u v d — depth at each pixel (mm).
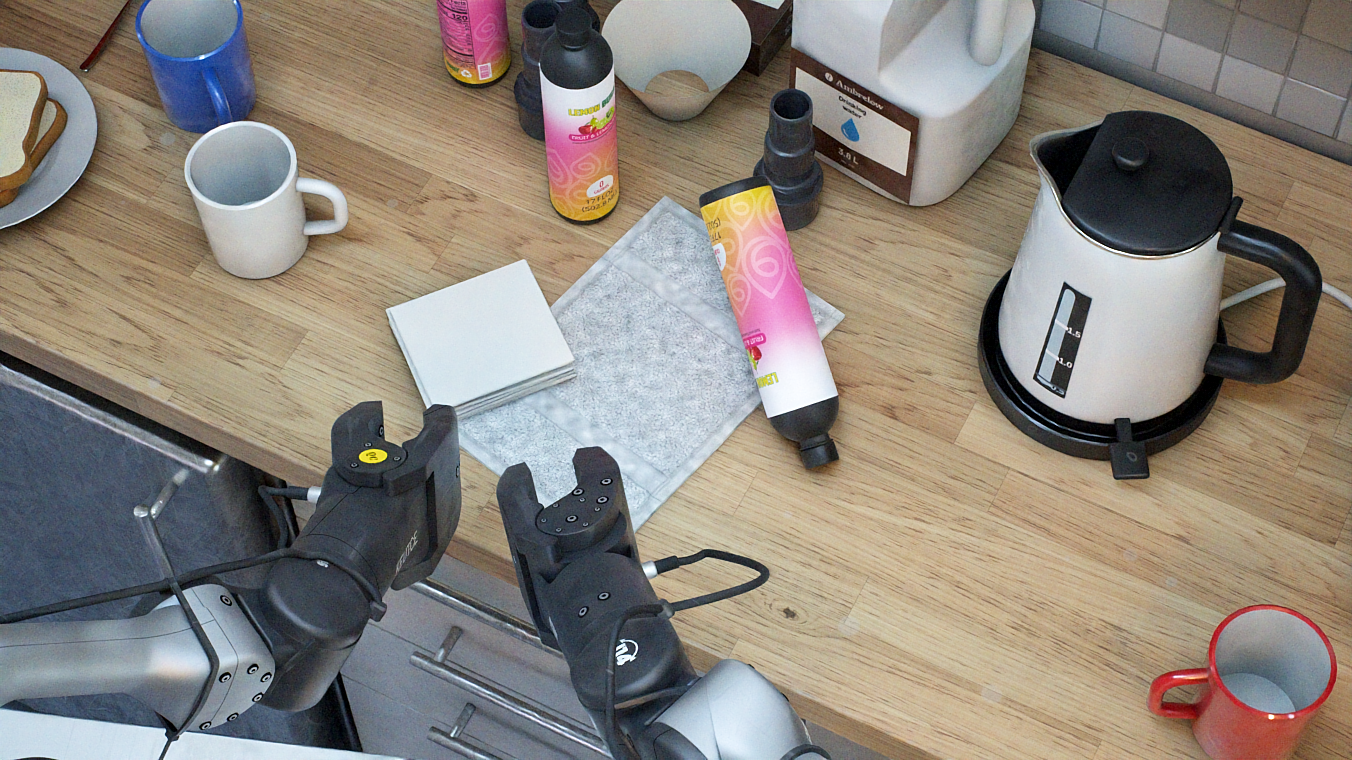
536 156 1925
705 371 1812
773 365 1739
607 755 1935
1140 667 1686
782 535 1744
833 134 1874
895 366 1818
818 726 1809
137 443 1885
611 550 1486
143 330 1841
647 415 1793
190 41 1949
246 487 1929
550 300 1852
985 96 1823
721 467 1774
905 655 1693
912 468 1772
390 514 1545
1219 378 1784
